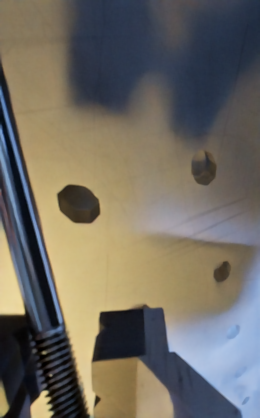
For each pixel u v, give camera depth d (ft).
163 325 0.173
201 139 0.294
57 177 0.231
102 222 0.273
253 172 0.362
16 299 0.259
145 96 0.242
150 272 0.340
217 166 0.323
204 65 0.259
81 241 0.270
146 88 0.239
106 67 0.215
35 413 0.338
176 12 0.226
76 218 0.266
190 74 0.256
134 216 0.291
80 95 0.214
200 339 0.476
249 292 0.498
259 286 0.508
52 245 0.255
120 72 0.222
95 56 0.208
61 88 0.205
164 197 0.301
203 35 0.246
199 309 0.434
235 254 0.422
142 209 0.292
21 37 0.181
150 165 0.274
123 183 0.267
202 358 0.510
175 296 0.387
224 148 0.317
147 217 0.300
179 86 0.255
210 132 0.297
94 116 0.226
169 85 0.249
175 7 0.224
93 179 0.249
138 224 0.298
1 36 0.176
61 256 0.265
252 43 0.277
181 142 0.282
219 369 0.571
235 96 0.294
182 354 0.465
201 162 0.345
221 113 0.294
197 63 0.255
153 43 0.226
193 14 0.234
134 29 0.215
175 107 0.262
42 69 0.194
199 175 0.353
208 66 0.262
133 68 0.227
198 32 0.243
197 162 0.342
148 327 0.167
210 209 0.349
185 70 0.251
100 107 0.226
